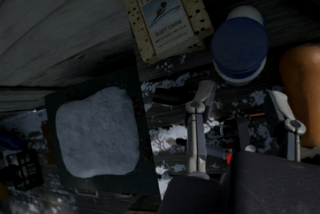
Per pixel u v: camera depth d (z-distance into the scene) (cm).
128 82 58.0
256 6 24.7
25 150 195.8
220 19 27.1
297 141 7.9
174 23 23.6
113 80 60.5
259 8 24.6
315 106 18.7
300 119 20.0
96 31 49.2
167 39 24.2
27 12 32.9
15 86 85.6
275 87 24.5
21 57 52.9
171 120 31.7
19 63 56.7
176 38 23.7
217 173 28.9
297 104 20.0
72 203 164.9
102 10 39.1
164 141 32.5
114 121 57.7
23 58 53.9
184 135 30.8
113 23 46.8
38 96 126.1
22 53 50.6
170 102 15.4
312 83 18.4
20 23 35.6
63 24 41.3
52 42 48.4
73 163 68.1
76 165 67.7
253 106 26.0
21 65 58.6
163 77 32.7
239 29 12.8
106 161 59.3
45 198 186.4
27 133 191.0
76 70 82.2
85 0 34.8
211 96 11.5
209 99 11.2
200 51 28.8
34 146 186.2
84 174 68.3
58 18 38.6
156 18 24.7
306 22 22.1
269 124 10.6
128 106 57.6
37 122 179.8
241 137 21.0
